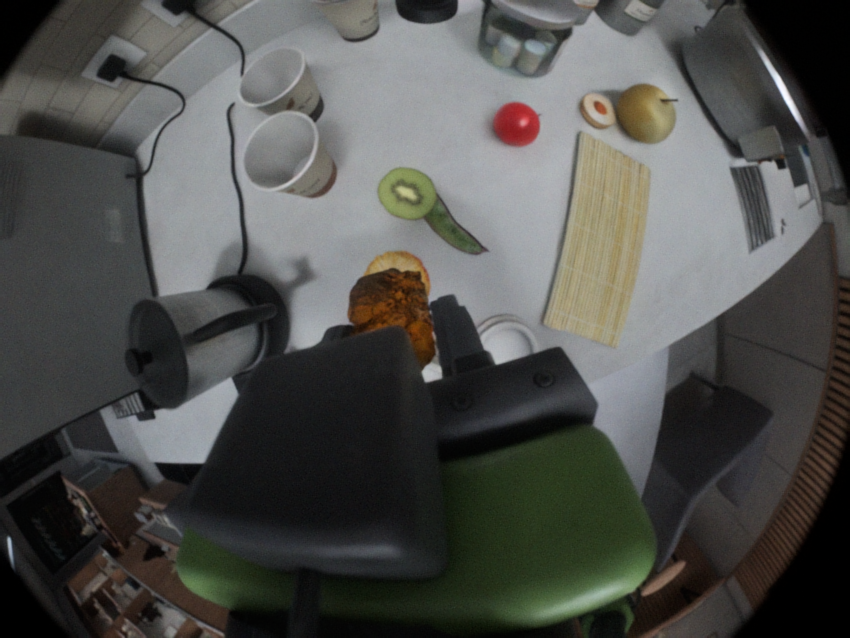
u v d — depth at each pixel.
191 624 1.143
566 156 0.268
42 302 0.145
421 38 0.260
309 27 0.269
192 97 0.305
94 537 2.070
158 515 1.052
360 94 0.284
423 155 0.290
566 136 0.263
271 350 0.299
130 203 0.310
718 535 0.672
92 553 1.709
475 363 0.071
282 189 0.231
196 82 0.281
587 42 0.224
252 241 0.330
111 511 1.271
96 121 0.202
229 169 0.318
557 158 0.270
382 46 0.268
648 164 0.249
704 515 0.939
